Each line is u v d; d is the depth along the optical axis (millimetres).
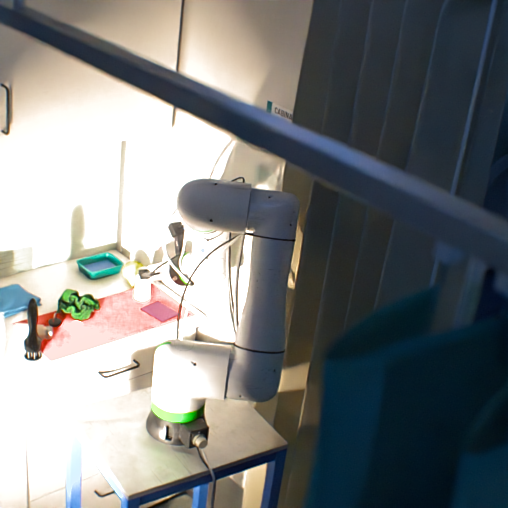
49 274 2930
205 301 2806
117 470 2070
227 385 2105
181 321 2759
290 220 2088
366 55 1876
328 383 431
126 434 2194
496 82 1822
